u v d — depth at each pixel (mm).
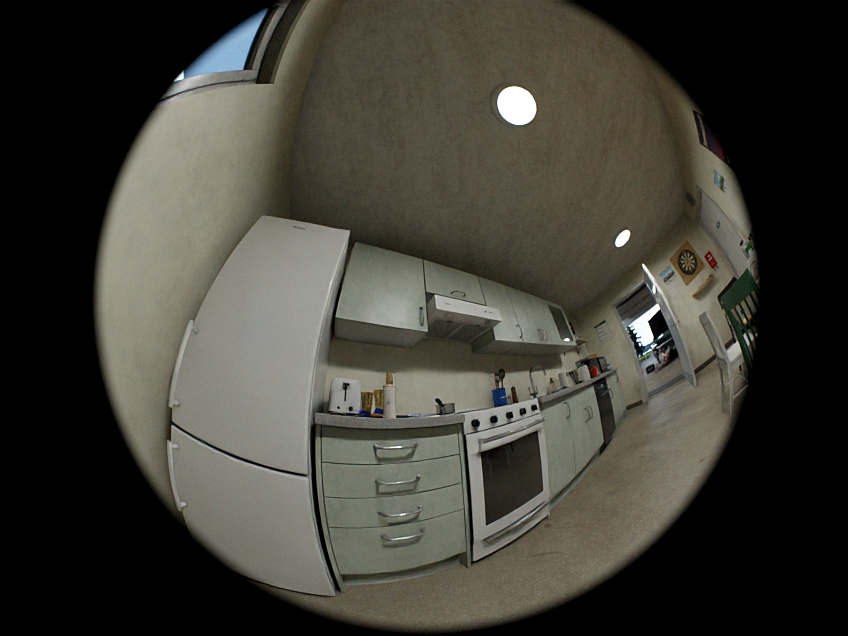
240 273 570
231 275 541
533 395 1636
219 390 327
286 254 734
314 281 735
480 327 1478
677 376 1182
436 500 473
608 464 698
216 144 248
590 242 1834
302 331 603
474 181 1332
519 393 1669
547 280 2471
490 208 1548
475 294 1681
